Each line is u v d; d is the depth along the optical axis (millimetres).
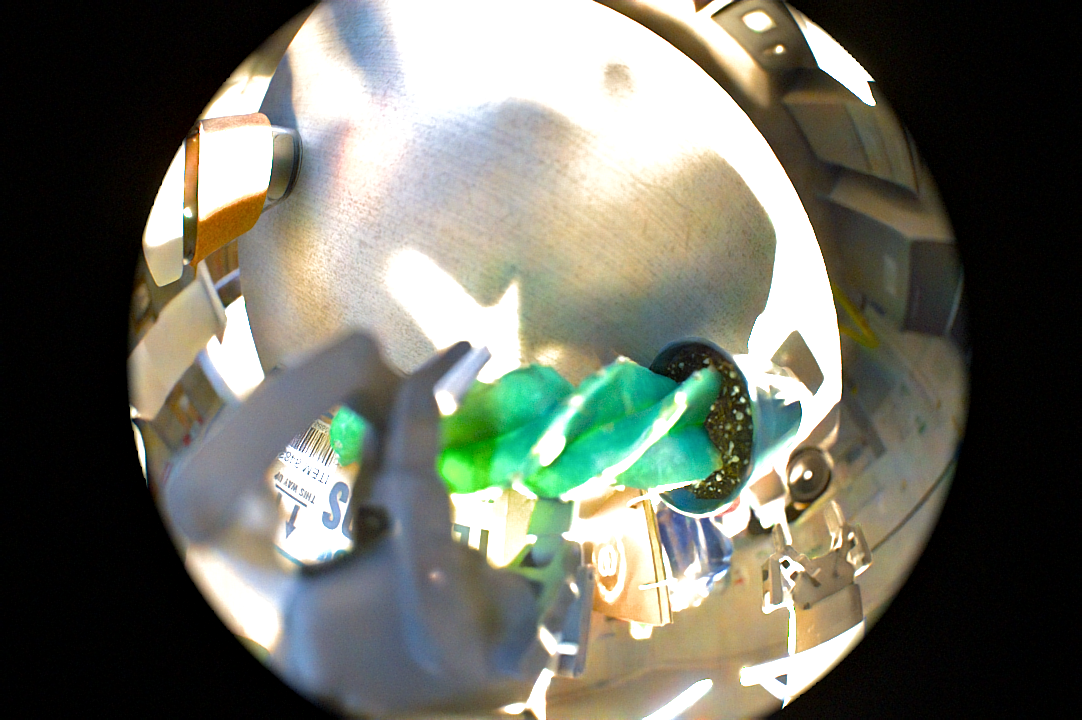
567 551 77
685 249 121
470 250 124
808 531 927
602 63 59
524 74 65
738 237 113
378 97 59
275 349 162
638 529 226
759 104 410
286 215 88
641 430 95
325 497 124
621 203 108
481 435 102
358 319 147
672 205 107
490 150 91
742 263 123
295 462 125
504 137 87
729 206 102
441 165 93
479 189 104
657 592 148
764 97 369
